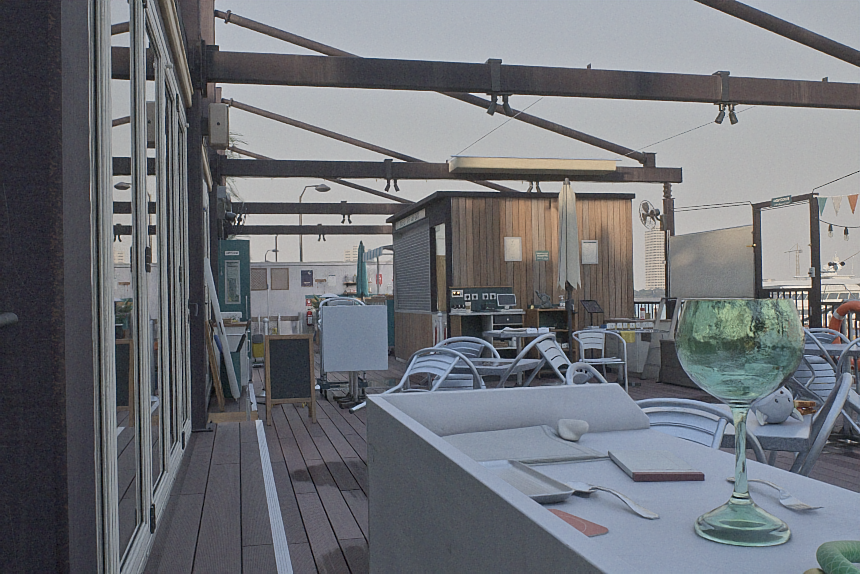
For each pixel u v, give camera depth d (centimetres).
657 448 106.3
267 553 282.4
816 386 660.9
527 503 53.3
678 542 66.1
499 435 112.7
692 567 60.0
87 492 123.3
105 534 205.6
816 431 285.3
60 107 109.6
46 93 108.0
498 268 1152.9
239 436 541.3
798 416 266.2
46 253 107.8
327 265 2255.0
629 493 82.7
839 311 787.5
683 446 107.3
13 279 106.8
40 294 107.6
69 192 114.1
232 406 784.2
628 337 966.5
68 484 109.8
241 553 290.1
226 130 561.2
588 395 120.0
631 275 1199.6
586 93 627.1
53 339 108.0
